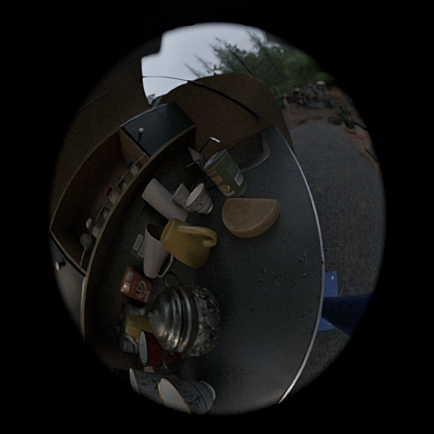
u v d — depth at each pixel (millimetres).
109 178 303
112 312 204
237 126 498
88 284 98
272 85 7306
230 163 217
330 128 705
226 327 111
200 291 123
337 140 567
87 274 101
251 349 69
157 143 354
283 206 158
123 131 221
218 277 178
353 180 344
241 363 60
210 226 287
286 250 120
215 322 91
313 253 87
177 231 188
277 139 284
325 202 648
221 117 477
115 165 325
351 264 239
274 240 142
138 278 323
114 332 153
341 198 485
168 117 390
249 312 107
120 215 315
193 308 93
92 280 132
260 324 87
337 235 448
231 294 142
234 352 77
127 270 298
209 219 311
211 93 356
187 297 102
